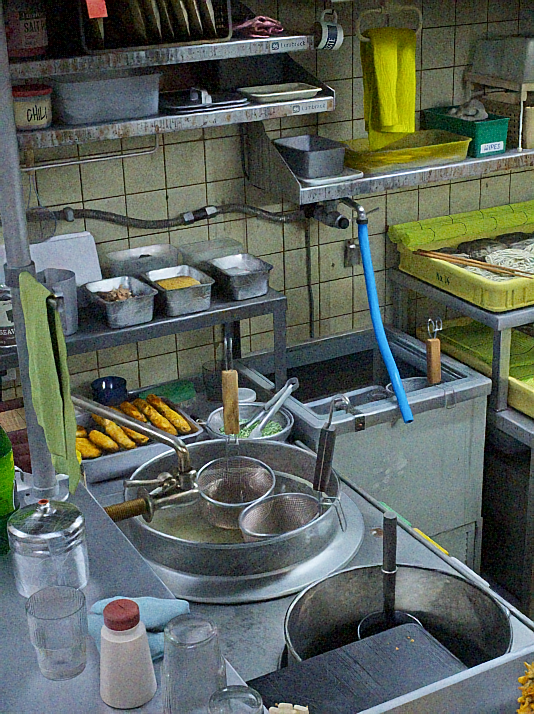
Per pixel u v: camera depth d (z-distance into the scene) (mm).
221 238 2674
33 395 1557
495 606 1725
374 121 2455
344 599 1833
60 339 1431
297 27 2616
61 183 2470
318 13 2629
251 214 2694
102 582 1440
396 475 2596
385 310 3009
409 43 2420
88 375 2653
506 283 2575
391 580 1812
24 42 2060
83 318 2426
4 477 1456
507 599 2814
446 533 2737
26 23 2049
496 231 3039
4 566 1481
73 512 1418
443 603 1824
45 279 2365
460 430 2645
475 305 2665
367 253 2543
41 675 1271
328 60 2682
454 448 2655
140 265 2539
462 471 2692
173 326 2407
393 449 2565
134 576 1451
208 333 2772
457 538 2766
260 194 2713
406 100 2454
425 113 2824
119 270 2573
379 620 1859
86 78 2419
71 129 2132
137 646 1199
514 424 2627
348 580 1823
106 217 2519
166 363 2742
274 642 1773
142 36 2160
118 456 2361
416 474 2625
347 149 2596
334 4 2642
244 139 2646
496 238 2952
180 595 1883
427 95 2847
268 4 2562
